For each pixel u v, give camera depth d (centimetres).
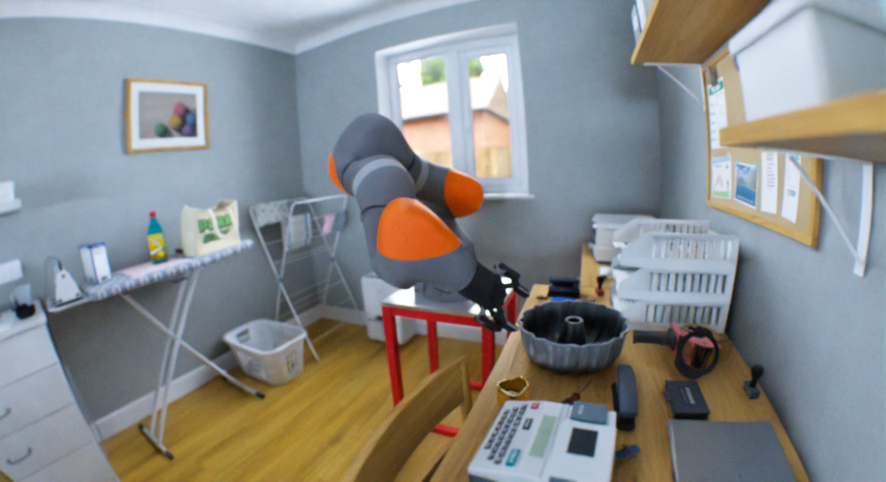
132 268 139.8
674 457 39.1
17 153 87.3
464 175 113.5
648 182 171.6
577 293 115.1
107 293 105.3
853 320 24.9
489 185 232.4
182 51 165.2
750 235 65.1
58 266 93.2
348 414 169.7
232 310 219.3
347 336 263.2
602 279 111.4
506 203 211.7
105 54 120.7
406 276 63.2
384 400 181.2
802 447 30.5
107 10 111.6
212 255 157.1
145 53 143.1
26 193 95.0
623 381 55.9
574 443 42.1
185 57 168.2
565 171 191.6
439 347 237.8
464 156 233.4
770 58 20.9
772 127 21.9
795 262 43.9
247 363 200.5
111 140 135.8
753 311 61.3
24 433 64.1
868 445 14.8
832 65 12.8
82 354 123.3
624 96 165.9
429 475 61.6
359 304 282.0
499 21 184.2
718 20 52.5
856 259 24.4
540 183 199.7
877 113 7.5
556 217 200.2
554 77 180.3
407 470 130.1
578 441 42.3
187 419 156.7
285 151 257.6
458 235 123.4
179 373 179.2
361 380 201.9
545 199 200.7
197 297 194.2
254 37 212.0
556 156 191.8
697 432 42.3
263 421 161.8
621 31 155.7
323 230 237.6
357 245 268.7
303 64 252.5
